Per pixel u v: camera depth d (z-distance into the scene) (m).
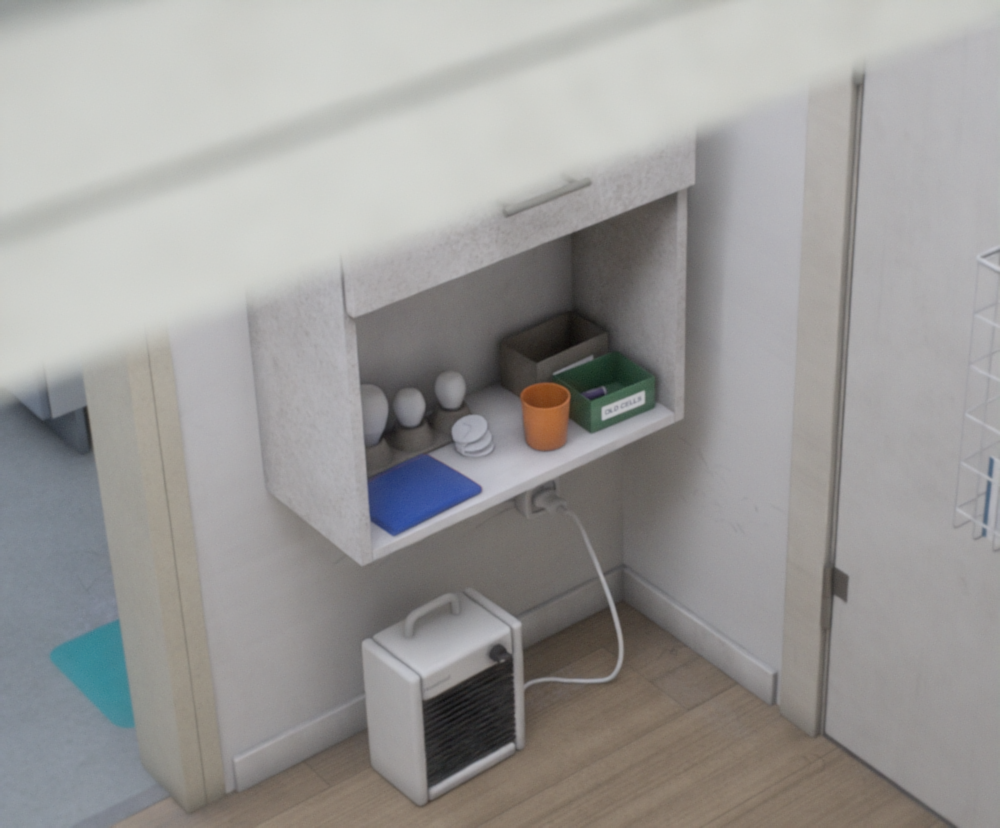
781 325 2.955
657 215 2.922
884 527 2.931
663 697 3.288
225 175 0.206
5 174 0.192
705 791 3.118
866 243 2.766
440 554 3.207
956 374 2.720
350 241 0.218
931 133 2.610
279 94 0.206
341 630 3.147
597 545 3.411
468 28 0.216
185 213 0.205
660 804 3.099
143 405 2.764
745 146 2.885
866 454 2.908
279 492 2.917
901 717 3.045
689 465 3.234
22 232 0.196
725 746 3.195
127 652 3.074
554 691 3.306
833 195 2.762
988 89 2.515
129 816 3.106
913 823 3.054
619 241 3.009
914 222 2.685
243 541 2.965
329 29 0.206
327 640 3.138
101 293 0.203
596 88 0.230
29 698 3.326
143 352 2.731
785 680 3.206
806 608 3.106
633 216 2.964
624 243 3.002
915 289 2.725
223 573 2.966
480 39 0.218
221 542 2.942
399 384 3.012
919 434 2.812
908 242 2.706
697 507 3.255
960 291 2.664
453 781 3.125
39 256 0.197
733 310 3.025
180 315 0.209
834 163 2.740
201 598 2.956
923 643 2.951
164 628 2.937
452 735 3.088
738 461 3.136
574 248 3.099
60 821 3.103
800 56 0.247
